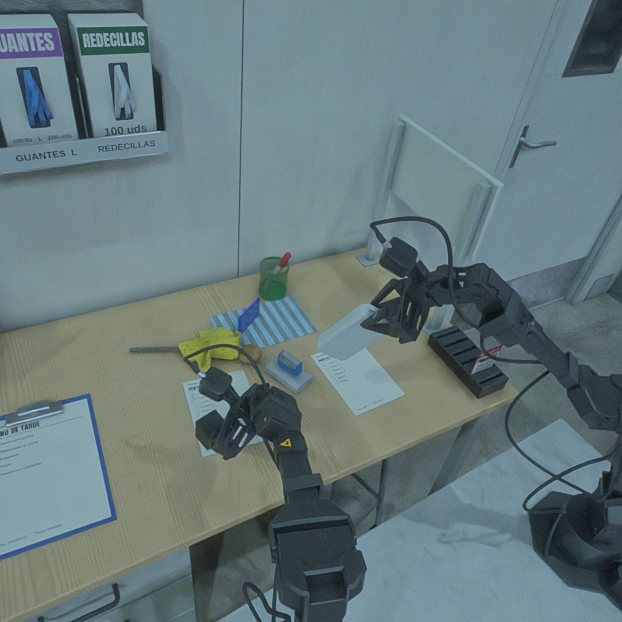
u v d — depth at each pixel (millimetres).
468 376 1335
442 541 1076
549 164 2086
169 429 1161
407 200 1493
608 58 1896
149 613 1178
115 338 1340
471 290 762
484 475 1203
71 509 1002
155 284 1463
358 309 902
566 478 1222
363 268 1678
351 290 1589
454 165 1300
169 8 1052
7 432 1106
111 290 1405
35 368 1242
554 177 2159
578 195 2337
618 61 1895
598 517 1024
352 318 907
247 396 987
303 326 1447
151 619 1203
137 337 1351
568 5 1543
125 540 975
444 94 1534
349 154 1504
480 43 1480
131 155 1088
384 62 1369
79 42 932
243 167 1363
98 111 1019
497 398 1336
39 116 961
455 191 1319
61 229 1232
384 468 1544
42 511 993
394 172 1513
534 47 1588
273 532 632
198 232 1423
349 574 579
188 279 1508
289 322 1452
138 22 970
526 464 1238
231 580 1667
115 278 1388
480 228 1276
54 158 1019
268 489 1082
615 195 2496
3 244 1189
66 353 1286
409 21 1329
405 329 796
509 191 2071
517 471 1221
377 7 1264
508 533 1105
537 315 2826
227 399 925
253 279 1576
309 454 1154
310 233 1625
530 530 1116
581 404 825
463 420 1283
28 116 961
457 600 994
